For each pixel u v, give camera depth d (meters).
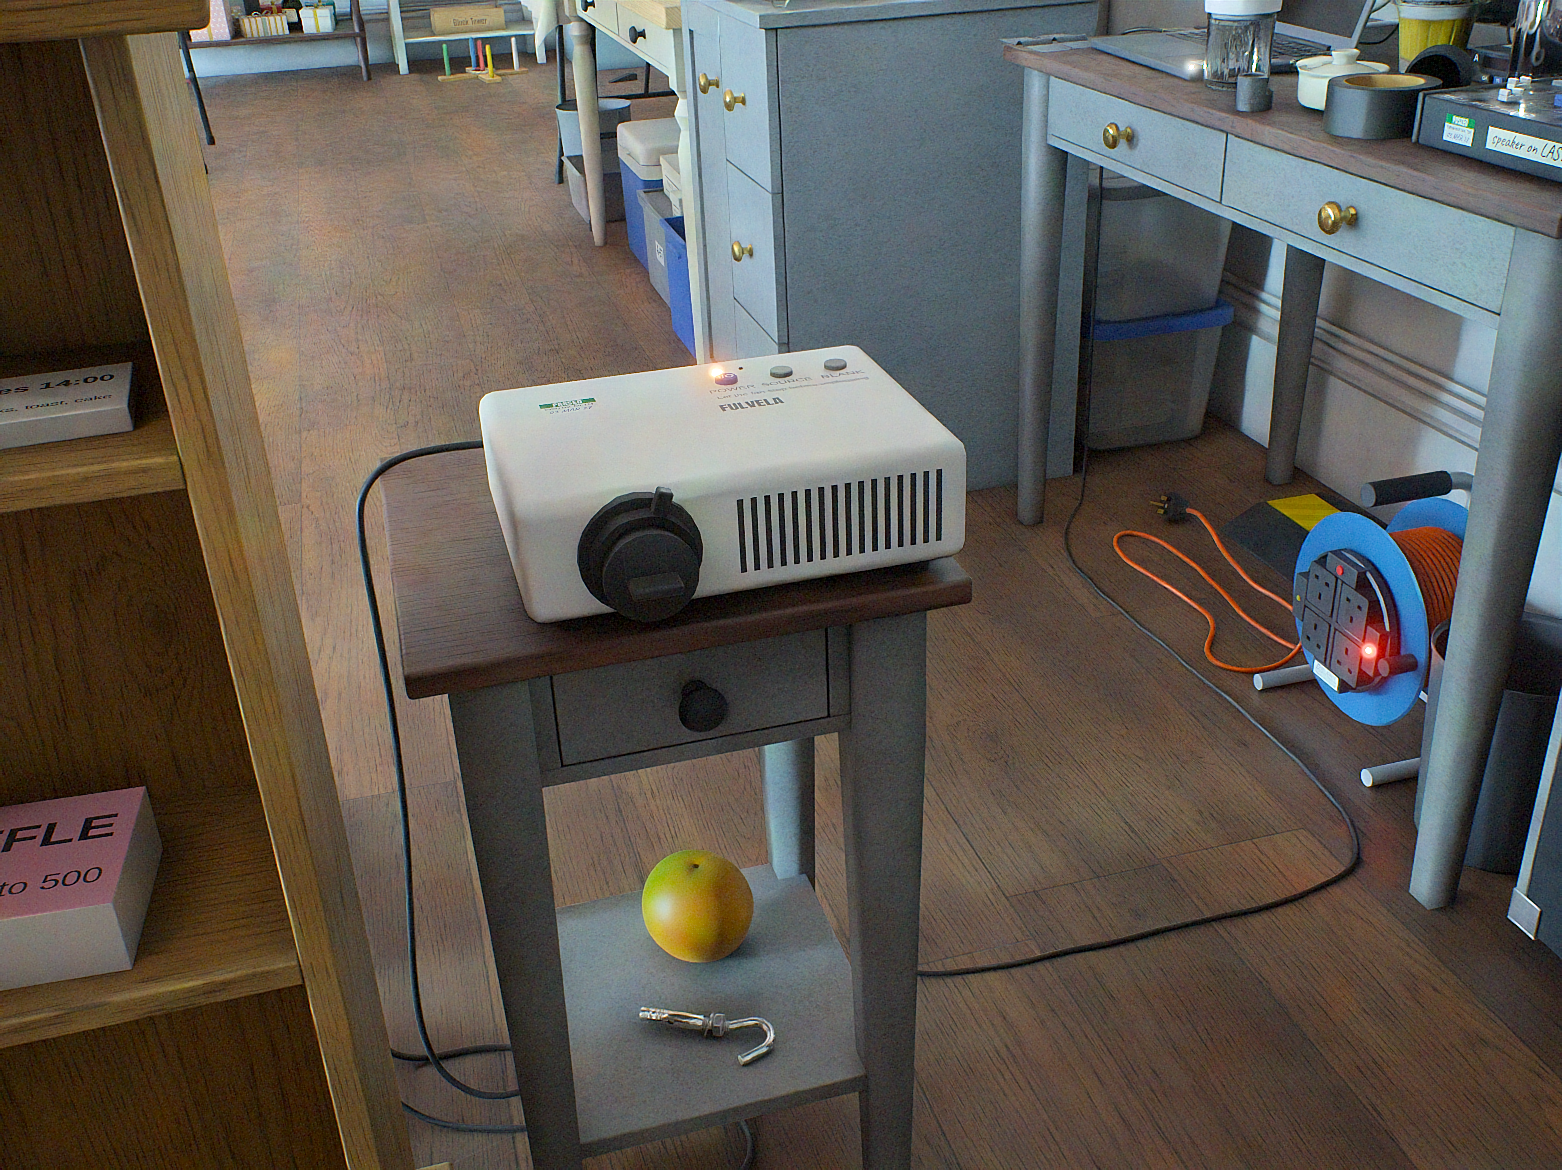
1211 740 1.954
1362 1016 1.510
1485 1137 1.371
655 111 6.208
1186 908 1.664
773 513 0.975
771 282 2.444
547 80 7.048
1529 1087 1.421
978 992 1.561
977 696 2.073
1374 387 2.473
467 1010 1.571
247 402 0.928
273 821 0.850
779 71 2.280
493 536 1.125
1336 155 1.533
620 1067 1.285
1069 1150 1.376
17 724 1.006
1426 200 1.474
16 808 0.961
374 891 1.752
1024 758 1.935
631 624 0.994
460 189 5.058
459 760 1.014
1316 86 1.672
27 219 0.877
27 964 0.879
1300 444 2.697
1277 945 1.606
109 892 0.880
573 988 1.374
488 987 1.600
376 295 3.966
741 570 0.986
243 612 0.792
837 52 2.291
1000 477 2.692
